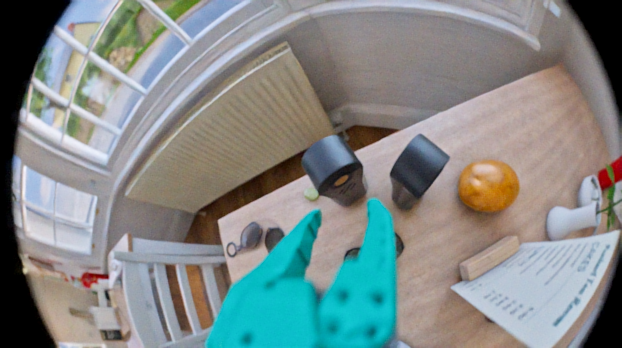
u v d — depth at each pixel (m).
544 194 0.176
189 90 0.533
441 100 0.732
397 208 0.272
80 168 0.461
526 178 0.200
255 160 0.993
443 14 0.305
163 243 0.789
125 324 0.498
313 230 0.113
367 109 0.977
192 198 1.078
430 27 0.412
